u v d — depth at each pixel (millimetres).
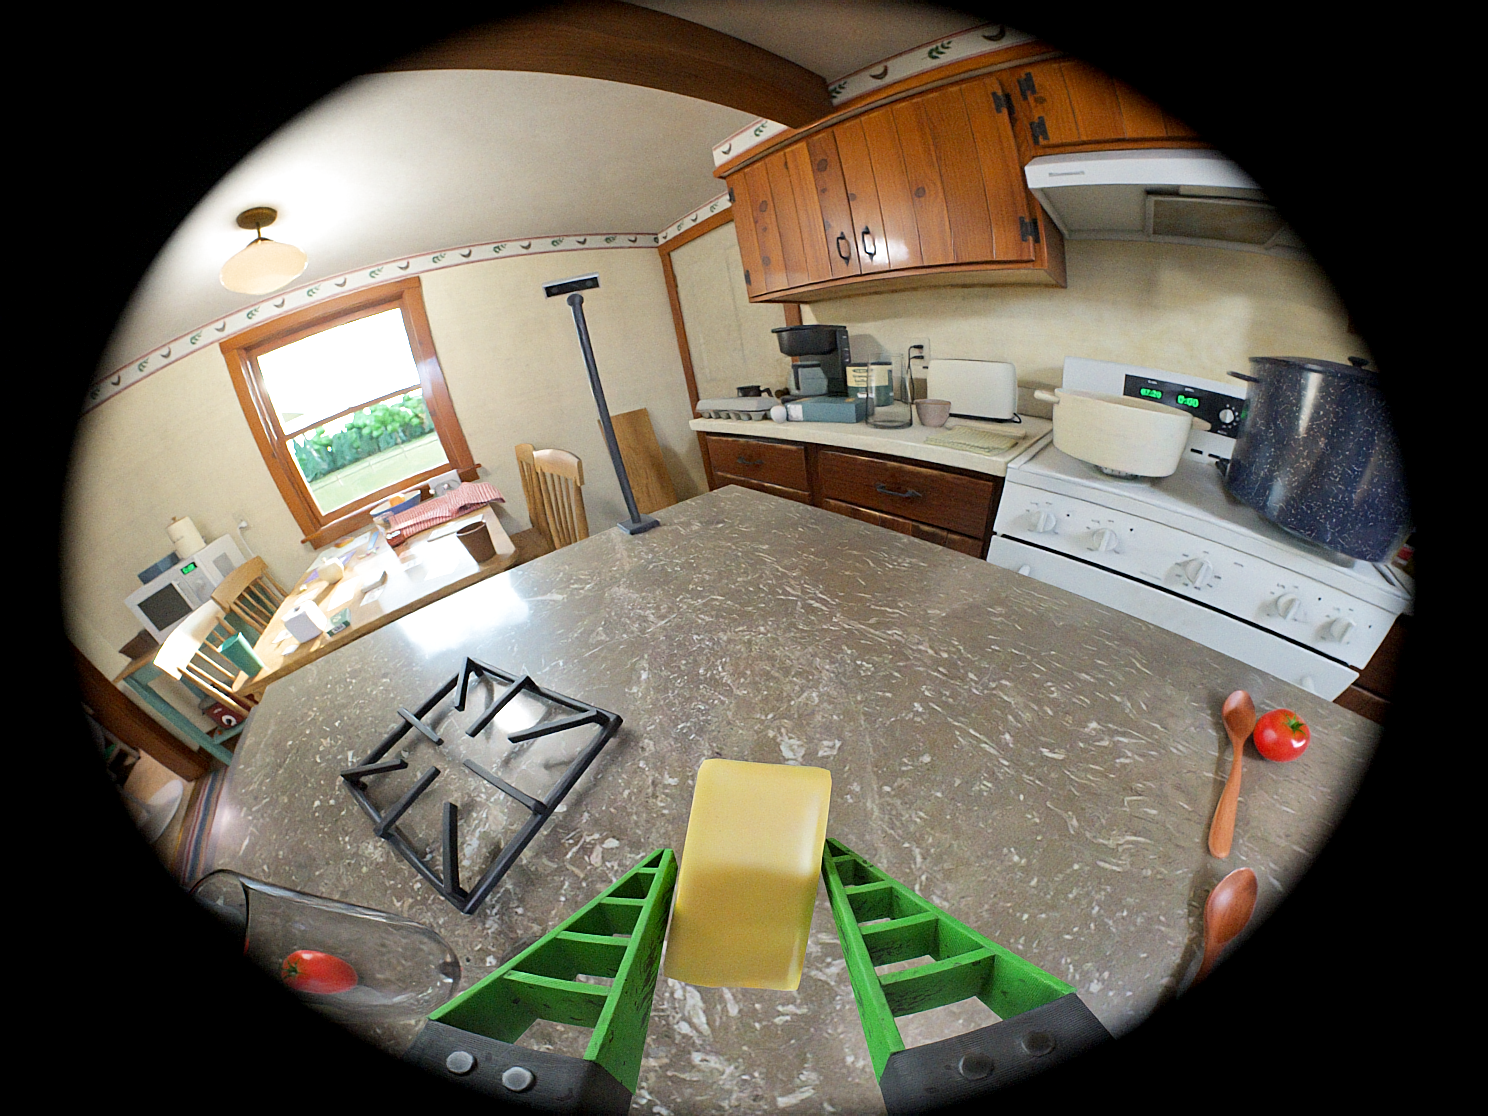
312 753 278
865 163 592
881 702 324
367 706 358
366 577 893
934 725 290
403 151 383
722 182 1102
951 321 1003
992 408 865
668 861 78
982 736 268
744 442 1187
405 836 210
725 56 290
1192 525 365
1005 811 204
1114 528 476
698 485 2619
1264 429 241
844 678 357
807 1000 111
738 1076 65
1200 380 482
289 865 144
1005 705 289
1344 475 134
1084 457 491
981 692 309
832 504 1046
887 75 341
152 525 615
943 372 901
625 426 2096
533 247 1339
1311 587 214
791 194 793
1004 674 320
